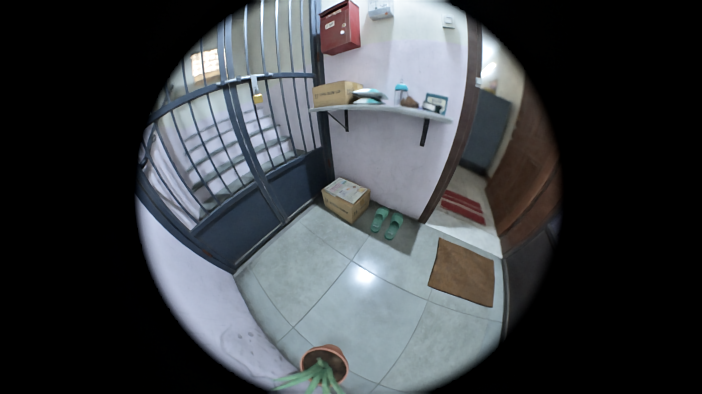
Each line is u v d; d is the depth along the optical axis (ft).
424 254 2.267
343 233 2.865
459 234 2.462
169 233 0.554
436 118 0.991
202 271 0.914
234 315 0.840
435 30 0.529
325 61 1.813
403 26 0.713
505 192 2.175
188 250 0.852
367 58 1.434
